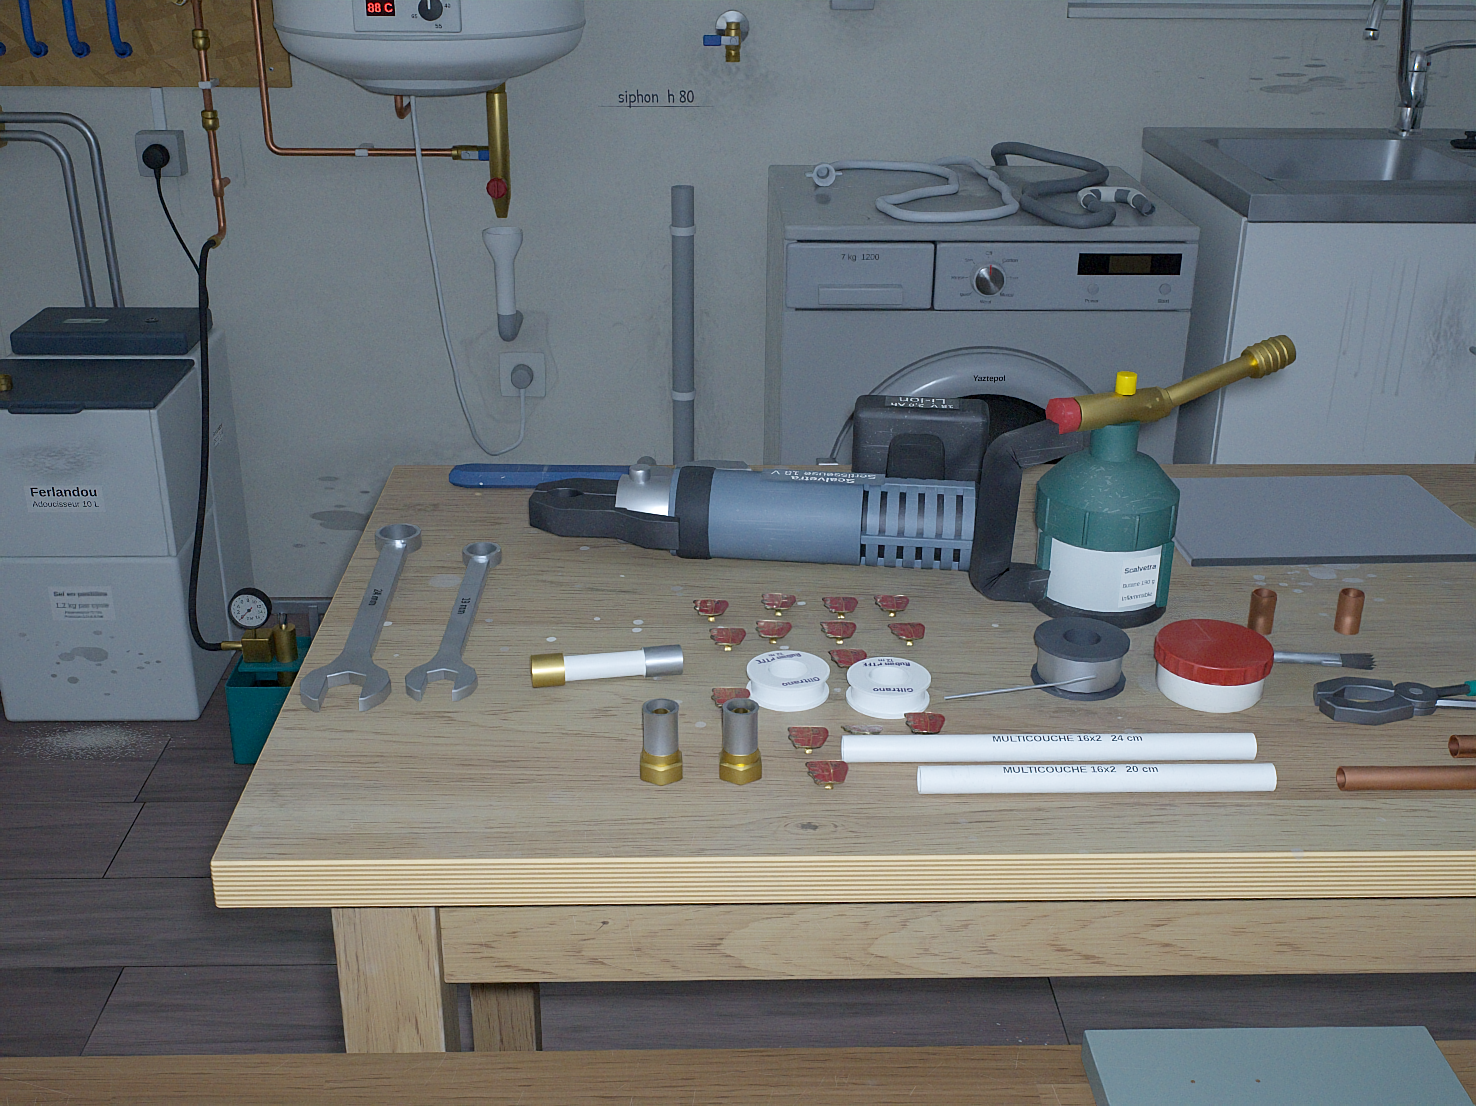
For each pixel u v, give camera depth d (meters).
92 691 2.717
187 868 2.359
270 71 2.799
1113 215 2.373
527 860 0.867
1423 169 2.722
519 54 2.407
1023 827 0.899
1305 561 1.228
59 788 2.554
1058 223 2.362
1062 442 1.100
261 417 3.059
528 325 3.003
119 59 2.784
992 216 2.394
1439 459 2.513
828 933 0.953
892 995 2.113
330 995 2.103
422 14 2.299
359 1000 0.948
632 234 2.943
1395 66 2.864
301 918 2.252
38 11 2.750
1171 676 1.027
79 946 2.191
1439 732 1.000
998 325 2.420
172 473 2.607
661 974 0.962
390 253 2.944
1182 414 2.667
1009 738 0.958
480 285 2.972
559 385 3.050
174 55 2.784
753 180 2.911
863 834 0.891
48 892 2.302
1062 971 0.969
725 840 0.884
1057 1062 0.847
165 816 2.483
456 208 2.915
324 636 1.106
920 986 2.130
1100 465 1.111
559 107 2.851
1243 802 0.924
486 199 2.911
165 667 2.703
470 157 2.796
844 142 2.889
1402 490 1.356
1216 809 0.917
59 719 2.737
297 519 3.141
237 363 3.016
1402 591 1.189
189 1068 0.837
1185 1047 0.832
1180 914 0.955
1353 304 2.412
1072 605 1.132
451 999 0.991
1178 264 2.386
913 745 0.954
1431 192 2.360
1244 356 1.138
